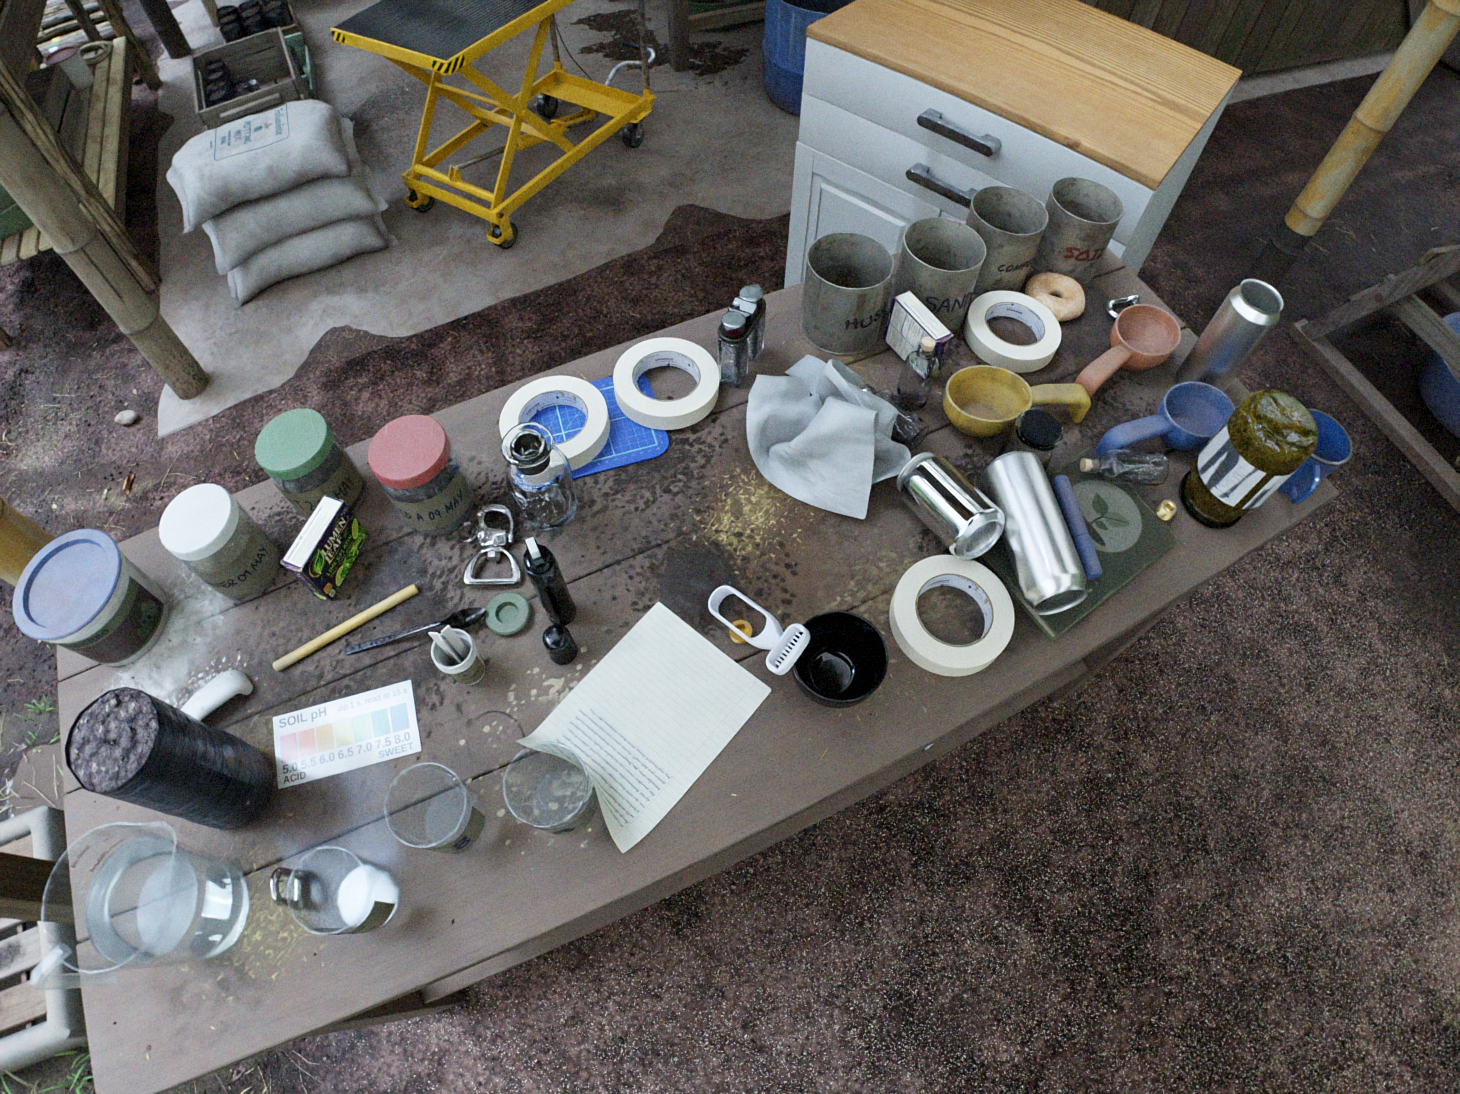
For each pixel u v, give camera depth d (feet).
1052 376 3.108
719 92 8.767
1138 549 2.641
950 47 4.610
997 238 3.054
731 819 2.233
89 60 8.143
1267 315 2.594
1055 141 4.210
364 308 6.897
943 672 2.440
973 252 3.065
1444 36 4.668
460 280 7.072
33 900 3.383
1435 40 4.712
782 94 8.380
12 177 4.273
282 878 2.097
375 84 8.996
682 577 2.622
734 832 2.214
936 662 2.398
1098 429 2.974
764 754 2.331
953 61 4.512
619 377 2.927
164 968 1.944
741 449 2.893
